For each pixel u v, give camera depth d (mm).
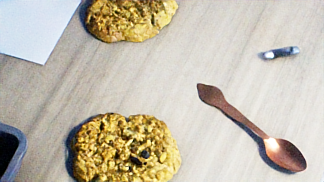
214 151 591
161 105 612
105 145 574
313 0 684
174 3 663
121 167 565
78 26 653
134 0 656
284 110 616
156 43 646
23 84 616
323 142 601
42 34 644
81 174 563
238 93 622
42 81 619
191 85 624
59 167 576
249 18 667
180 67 634
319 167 589
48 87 616
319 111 617
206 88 622
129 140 579
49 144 586
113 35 639
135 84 622
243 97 621
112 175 561
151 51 641
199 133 599
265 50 649
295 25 666
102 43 643
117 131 584
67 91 614
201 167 583
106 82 621
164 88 621
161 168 566
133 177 560
